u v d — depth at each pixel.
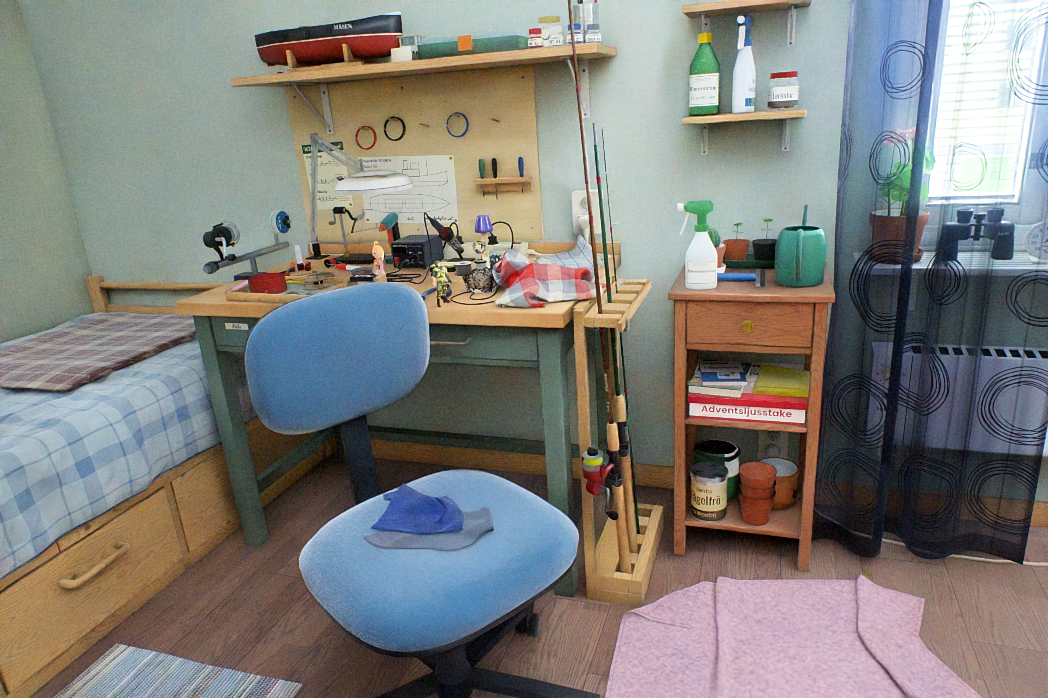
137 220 2.560
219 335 1.851
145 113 2.397
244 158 2.331
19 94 2.429
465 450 2.419
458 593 1.100
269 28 2.152
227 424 1.941
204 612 1.804
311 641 1.677
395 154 2.143
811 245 1.592
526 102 1.967
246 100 2.258
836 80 1.725
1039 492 1.887
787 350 1.633
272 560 1.999
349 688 1.531
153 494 1.858
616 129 1.926
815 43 1.713
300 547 2.051
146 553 1.841
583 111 1.932
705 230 1.627
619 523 1.682
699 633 1.611
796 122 1.782
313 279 1.817
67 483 1.597
